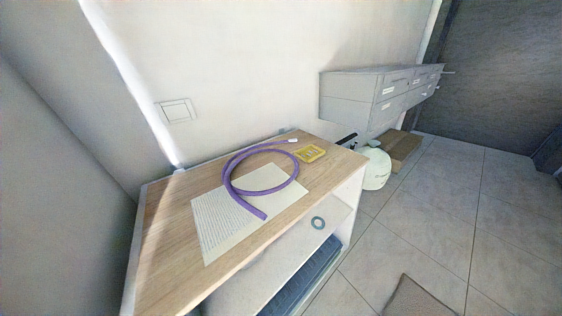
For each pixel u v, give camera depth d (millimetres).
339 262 769
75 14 296
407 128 1948
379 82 576
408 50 1437
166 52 395
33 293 172
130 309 211
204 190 396
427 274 711
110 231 319
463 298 635
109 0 314
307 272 652
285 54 618
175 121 450
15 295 159
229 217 320
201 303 408
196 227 303
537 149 1424
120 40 341
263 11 510
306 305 637
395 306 617
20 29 267
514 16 1285
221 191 389
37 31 277
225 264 244
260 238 278
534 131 1408
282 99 686
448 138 1904
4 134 214
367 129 707
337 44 792
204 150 542
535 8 1207
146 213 339
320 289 681
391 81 631
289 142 622
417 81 886
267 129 690
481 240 831
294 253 506
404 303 624
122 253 324
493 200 1059
